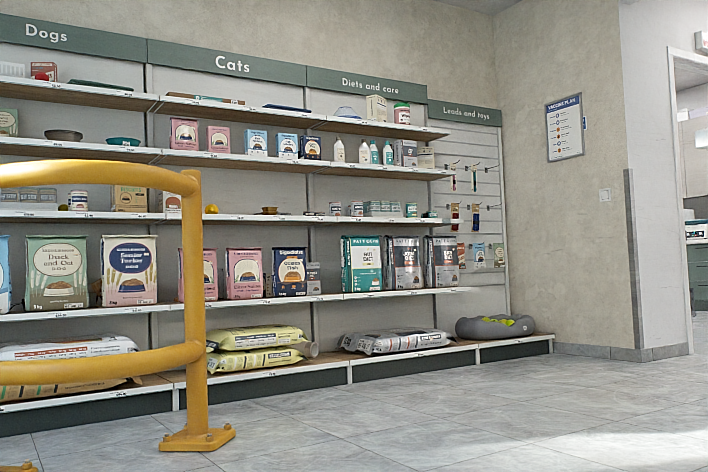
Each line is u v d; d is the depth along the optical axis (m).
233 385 3.126
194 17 3.607
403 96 4.311
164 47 3.428
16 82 2.806
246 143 3.430
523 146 4.672
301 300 3.369
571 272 4.297
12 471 1.995
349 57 4.175
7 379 1.915
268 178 3.749
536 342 4.330
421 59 4.515
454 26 4.715
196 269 2.362
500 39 4.875
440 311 4.399
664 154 4.142
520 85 4.696
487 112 4.742
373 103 3.940
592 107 4.146
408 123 4.088
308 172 3.855
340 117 3.730
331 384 3.429
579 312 4.241
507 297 4.742
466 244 4.577
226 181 3.603
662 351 3.957
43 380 1.898
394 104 4.306
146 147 3.069
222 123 3.615
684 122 7.859
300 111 3.616
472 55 4.796
